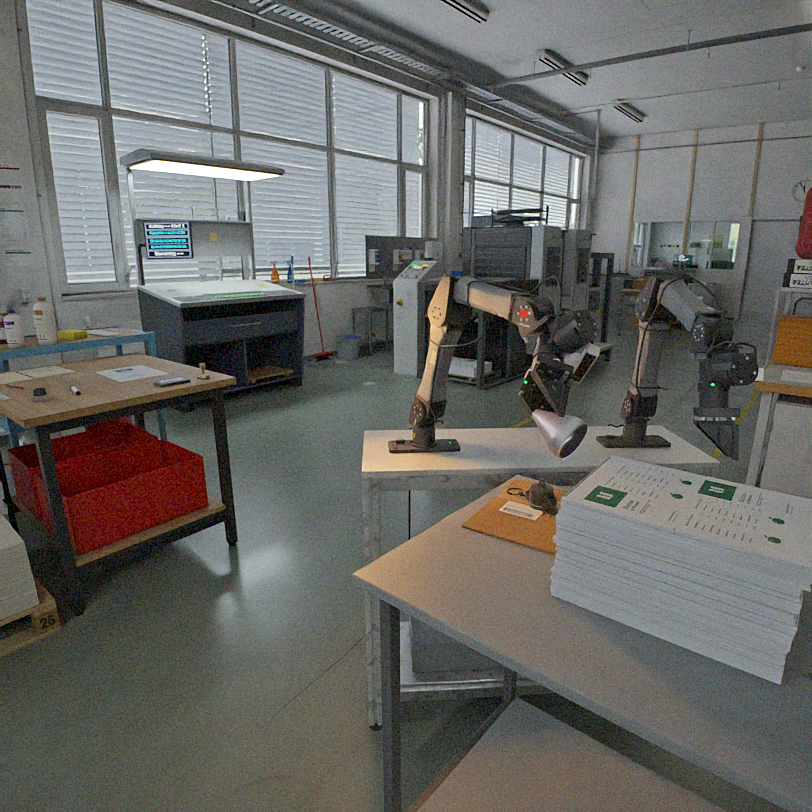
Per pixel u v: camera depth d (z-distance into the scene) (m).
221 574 2.240
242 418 4.400
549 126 10.649
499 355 5.684
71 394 1.982
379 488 1.290
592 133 11.909
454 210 8.414
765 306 11.116
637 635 0.693
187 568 2.279
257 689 1.635
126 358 2.685
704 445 3.787
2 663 1.700
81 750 1.399
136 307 5.051
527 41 6.757
